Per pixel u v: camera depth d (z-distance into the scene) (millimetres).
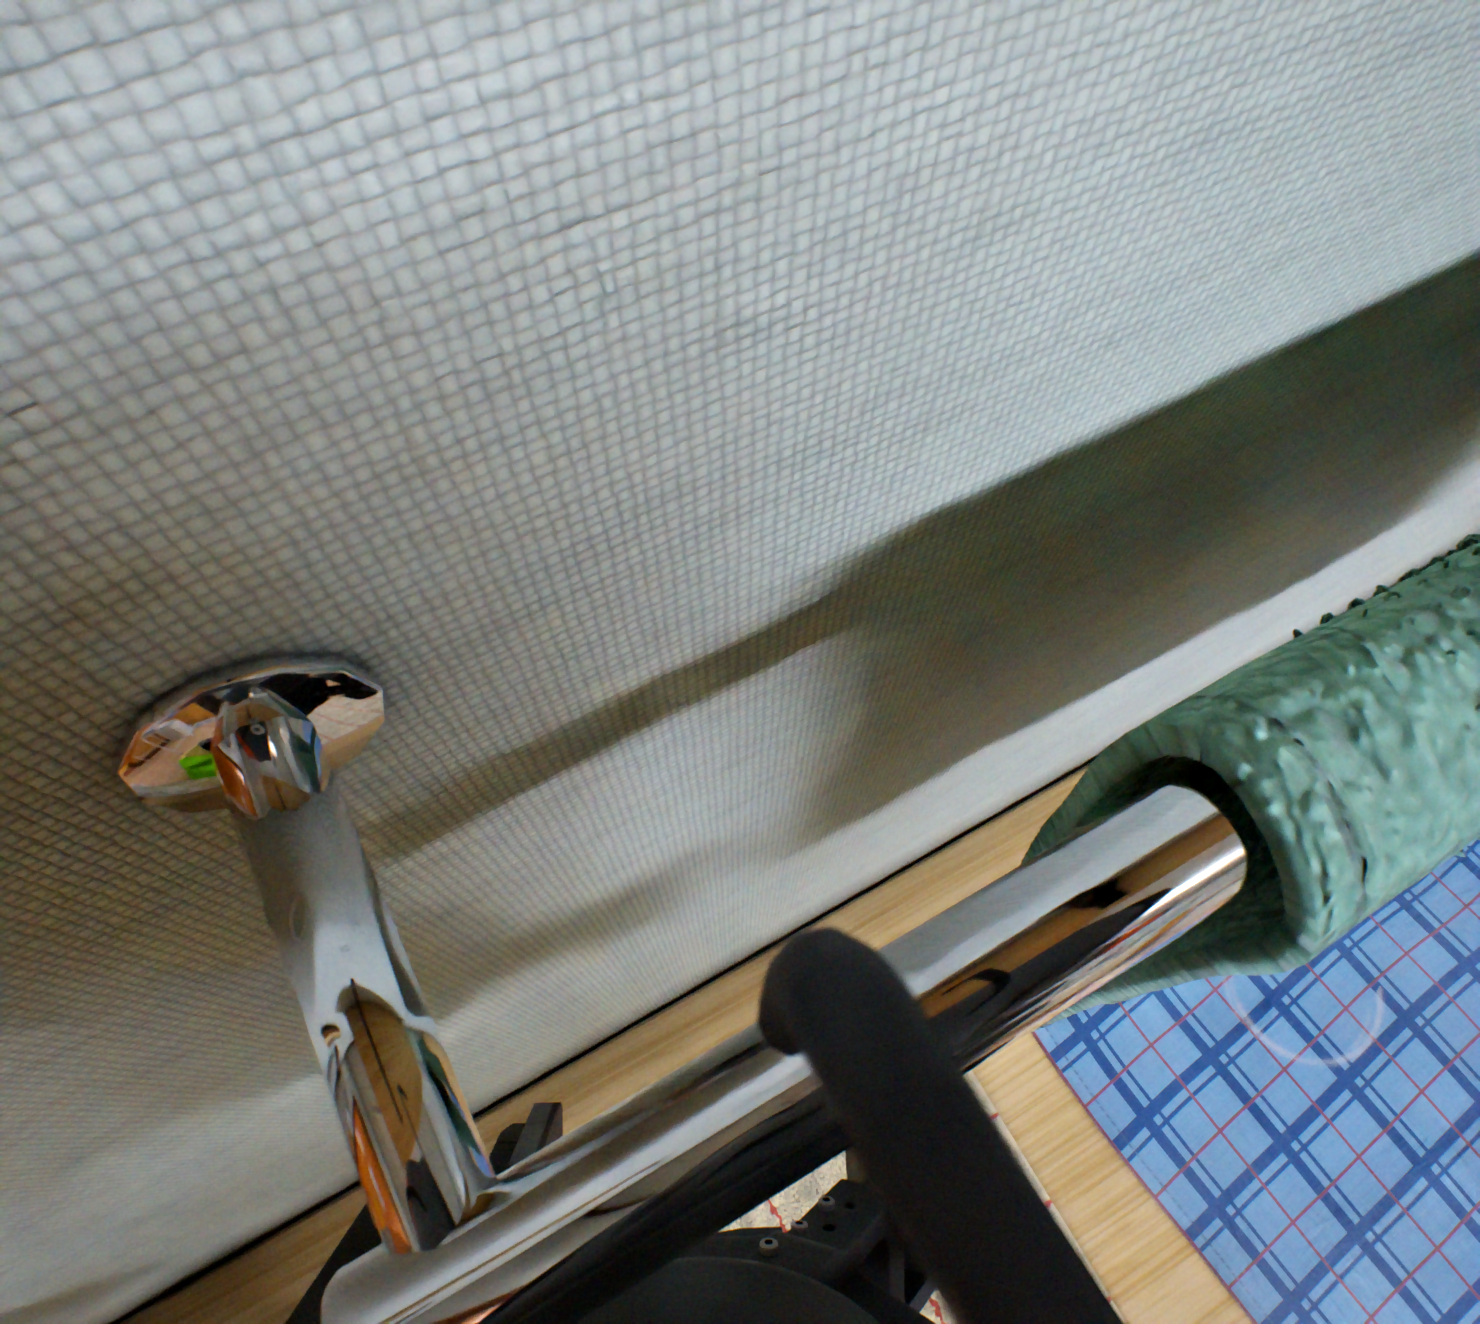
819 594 189
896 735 310
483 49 74
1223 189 143
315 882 116
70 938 152
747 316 113
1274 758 112
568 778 201
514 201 86
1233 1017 536
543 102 80
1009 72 103
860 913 559
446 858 203
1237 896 121
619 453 122
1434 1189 502
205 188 72
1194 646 458
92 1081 206
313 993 111
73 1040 184
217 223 75
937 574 212
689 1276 129
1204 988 543
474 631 139
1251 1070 525
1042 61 104
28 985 157
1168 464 230
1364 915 118
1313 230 169
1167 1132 512
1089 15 102
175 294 77
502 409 106
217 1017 212
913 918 558
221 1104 267
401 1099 106
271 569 108
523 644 148
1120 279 149
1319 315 202
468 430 106
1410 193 176
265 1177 378
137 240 73
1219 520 295
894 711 286
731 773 255
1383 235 185
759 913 455
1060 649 327
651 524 139
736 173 96
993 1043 111
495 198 85
